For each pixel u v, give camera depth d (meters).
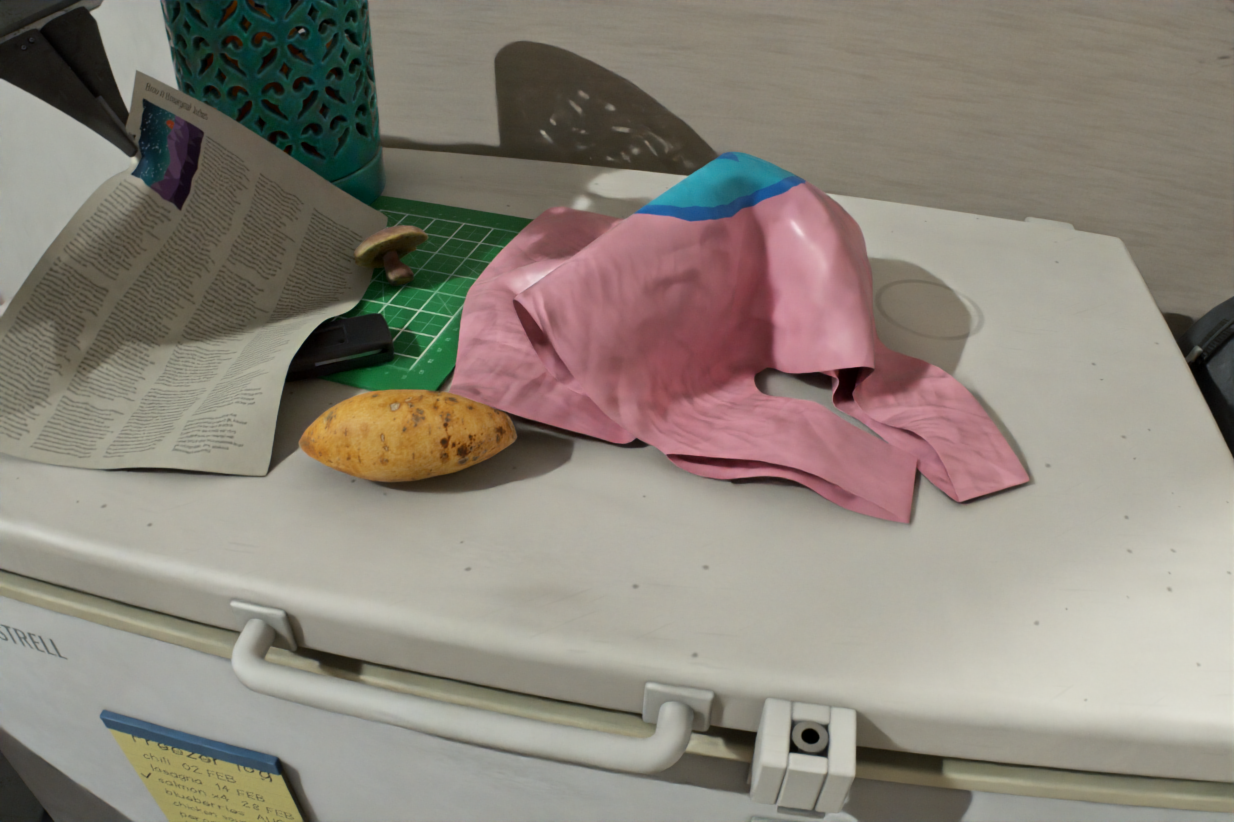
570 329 0.511
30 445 0.509
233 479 0.502
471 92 0.933
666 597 0.451
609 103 0.916
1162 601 0.452
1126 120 0.824
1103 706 0.400
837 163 0.910
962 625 0.440
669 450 0.519
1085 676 0.414
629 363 0.532
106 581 0.465
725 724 0.433
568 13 0.868
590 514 0.494
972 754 0.418
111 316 0.558
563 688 0.438
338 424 0.480
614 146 0.942
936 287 0.697
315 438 0.488
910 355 0.623
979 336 0.646
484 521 0.487
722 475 0.517
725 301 0.562
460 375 0.568
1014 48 0.808
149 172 0.531
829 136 0.895
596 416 0.545
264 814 0.597
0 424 0.509
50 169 1.077
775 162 0.922
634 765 0.399
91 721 0.584
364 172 0.741
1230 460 0.545
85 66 0.512
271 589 0.445
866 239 0.754
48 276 0.523
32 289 0.521
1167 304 0.925
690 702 0.420
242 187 0.606
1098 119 0.829
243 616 0.448
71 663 0.540
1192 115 0.806
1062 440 0.556
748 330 0.592
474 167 0.836
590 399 0.555
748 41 0.854
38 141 1.055
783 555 0.475
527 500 0.501
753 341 0.597
